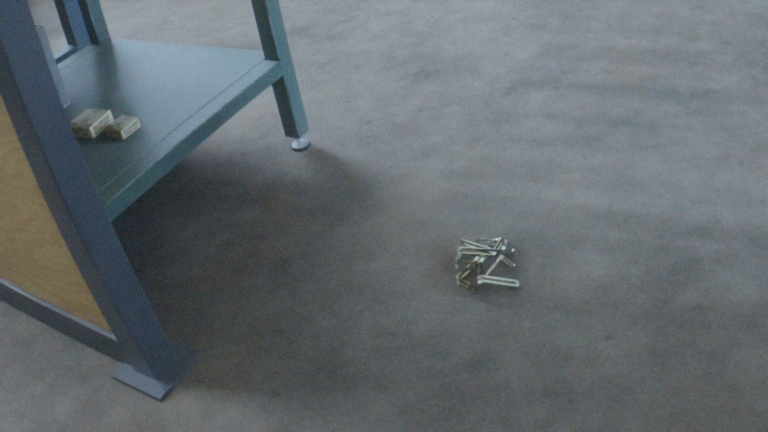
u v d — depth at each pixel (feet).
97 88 4.175
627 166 4.106
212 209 4.048
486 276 3.294
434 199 3.999
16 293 3.117
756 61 5.082
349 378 2.857
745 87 4.766
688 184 3.885
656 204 3.761
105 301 2.625
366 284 3.402
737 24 5.677
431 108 4.938
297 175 4.323
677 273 3.269
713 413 2.518
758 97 4.630
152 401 2.723
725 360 2.752
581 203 3.842
